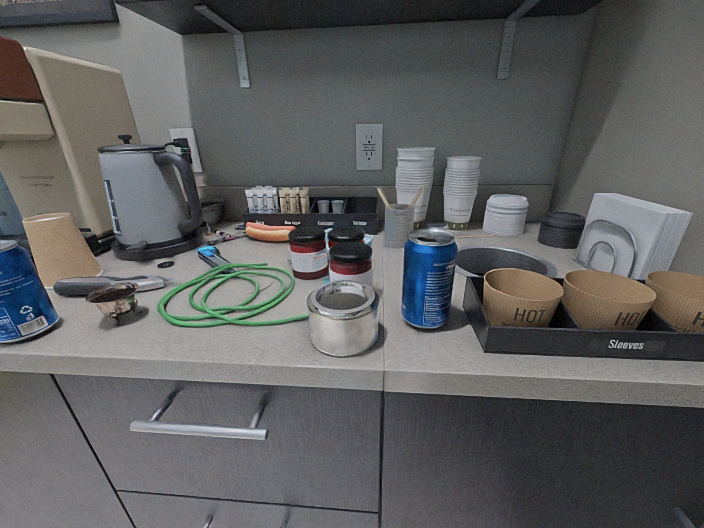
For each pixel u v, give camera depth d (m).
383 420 0.408
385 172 0.834
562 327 0.354
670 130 0.485
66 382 0.402
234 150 0.844
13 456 0.482
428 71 0.731
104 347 0.366
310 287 0.500
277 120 0.804
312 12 0.623
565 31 0.679
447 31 0.697
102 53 0.775
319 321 0.333
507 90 0.733
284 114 0.796
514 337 0.332
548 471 0.392
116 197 0.591
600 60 0.644
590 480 0.392
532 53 0.700
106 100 0.668
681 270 0.464
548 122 0.753
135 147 0.576
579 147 0.708
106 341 0.377
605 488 0.396
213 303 0.458
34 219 0.514
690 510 0.399
